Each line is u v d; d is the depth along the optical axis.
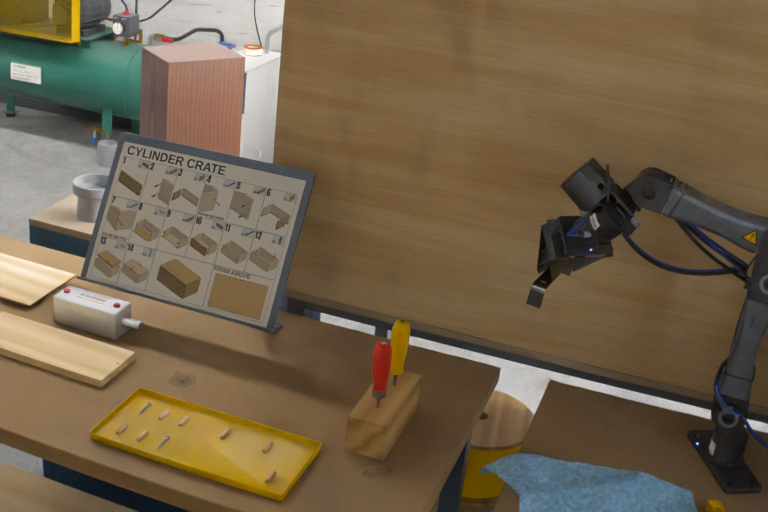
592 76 1.897
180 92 3.007
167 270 2.117
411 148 2.066
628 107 1.895
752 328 1.717
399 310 2.205
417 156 2.068
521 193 2.024
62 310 2.054
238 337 2.103
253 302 2.063
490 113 1.987
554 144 1.967
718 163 1.875
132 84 5.242
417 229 2.124
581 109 1.926
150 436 1.751
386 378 1.758
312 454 1.739
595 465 1.814
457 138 2.027
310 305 2.321
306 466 1.716
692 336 2.010
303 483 1.685
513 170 2.012
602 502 1.684
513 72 1.943
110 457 1.687
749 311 1.709
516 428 2.777
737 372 1.753
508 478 1.748
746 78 1.804
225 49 3.148
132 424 1.776
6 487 2.516
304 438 1.782
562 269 1.874
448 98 2.004
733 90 1.819
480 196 2.054
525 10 1.894
